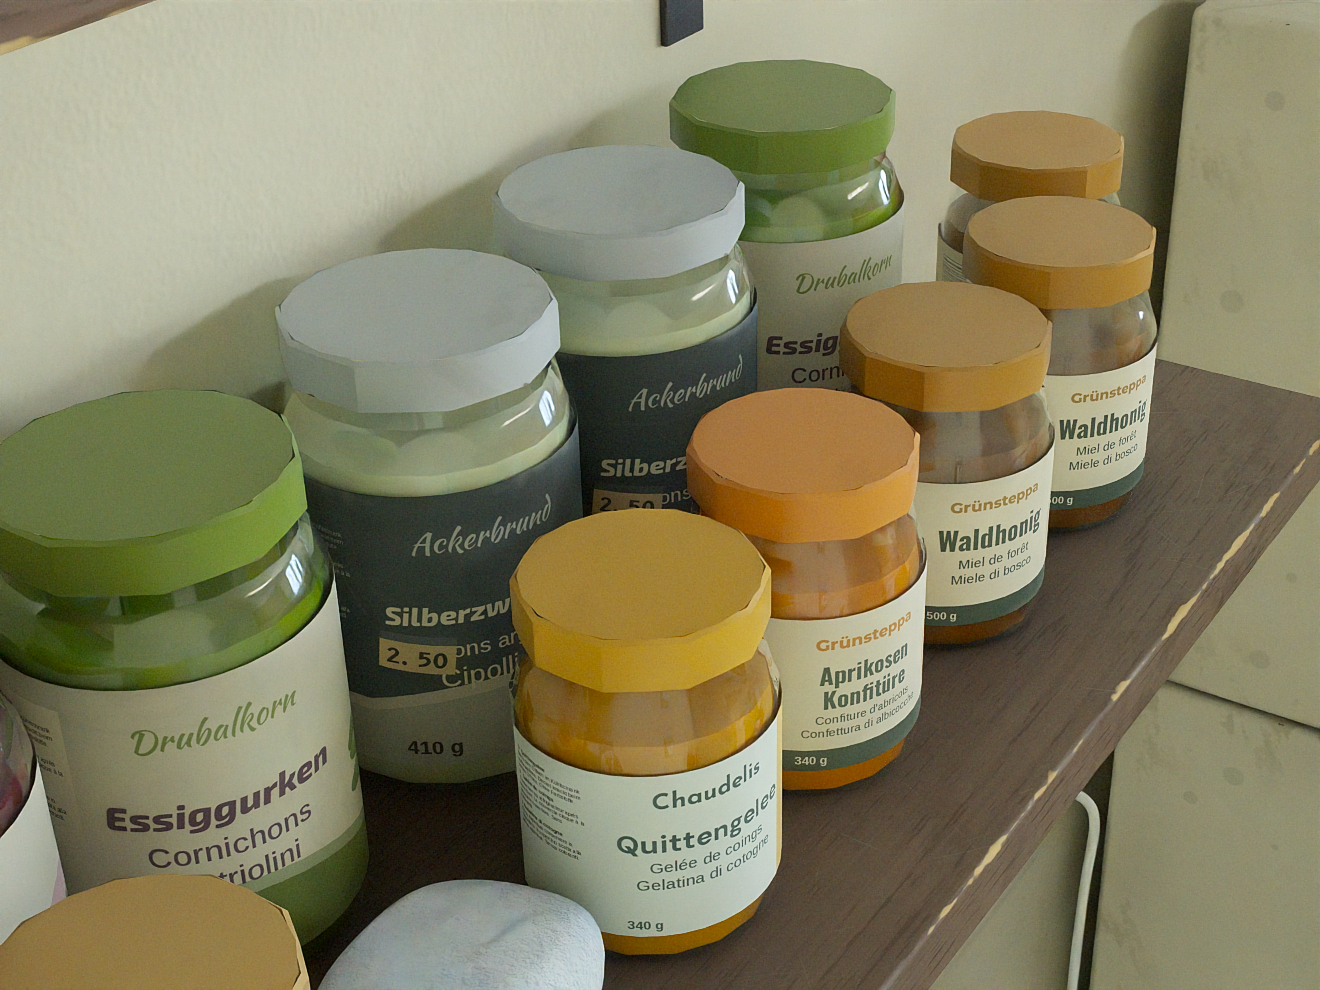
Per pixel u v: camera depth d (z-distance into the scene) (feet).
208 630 1.542
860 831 1.847
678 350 1.970
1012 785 1.898
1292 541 3.845
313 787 1.629
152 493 1.516
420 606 1.794
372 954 1.558
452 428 1.811
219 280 1.843
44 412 1.710
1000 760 1.931
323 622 1.597
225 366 1.879
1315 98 3.452
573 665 1.575
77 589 1.478
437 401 1.712
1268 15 3.455
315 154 1.906
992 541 2.017
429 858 1.829
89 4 0.719
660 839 1.627
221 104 1.788
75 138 1.661
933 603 2.046
